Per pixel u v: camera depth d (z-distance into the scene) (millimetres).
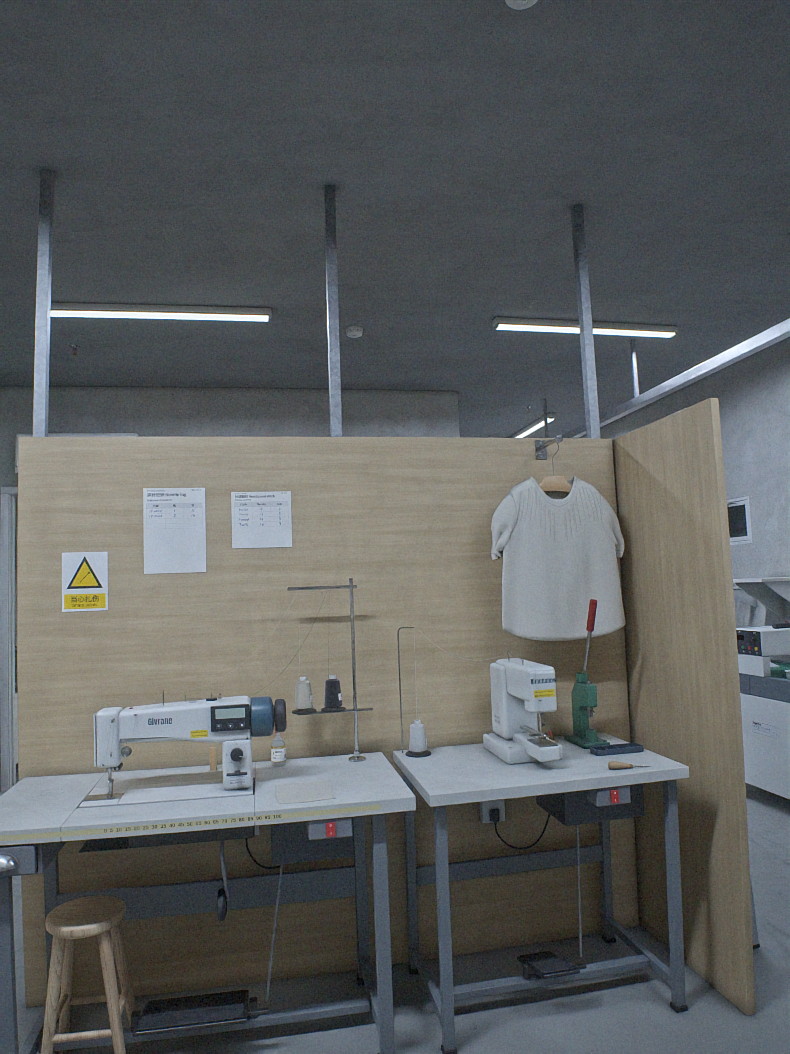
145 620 2348
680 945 2057
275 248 3122
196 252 3123
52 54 1896
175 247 3067
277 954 2328
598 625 2516
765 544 4788
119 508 2365
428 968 2365
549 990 2197
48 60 1918
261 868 2345
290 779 2127
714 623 2154
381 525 2534
